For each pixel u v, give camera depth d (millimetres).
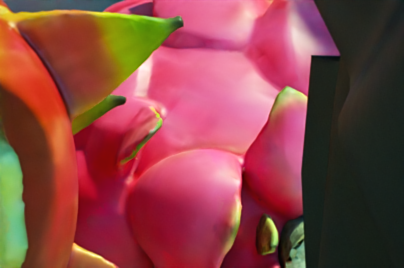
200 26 191
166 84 186
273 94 182
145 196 173
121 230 179
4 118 126
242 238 176
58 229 134
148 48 145
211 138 179
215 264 165
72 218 140
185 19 193
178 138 180
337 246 66
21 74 134
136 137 173
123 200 179
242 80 184
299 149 171
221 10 192
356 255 65
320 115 70
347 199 65
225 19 191
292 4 190
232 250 176
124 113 182
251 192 176
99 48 145
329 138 69
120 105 170
